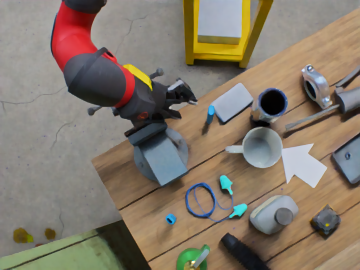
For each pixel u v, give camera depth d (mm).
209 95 1224
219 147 1200
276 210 964
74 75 787
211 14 1942
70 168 2114
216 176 1189
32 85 2188
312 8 2190
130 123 2136
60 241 917
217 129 1208
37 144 2140
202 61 2169
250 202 1175
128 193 1191
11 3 2268
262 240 1156
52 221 2078
